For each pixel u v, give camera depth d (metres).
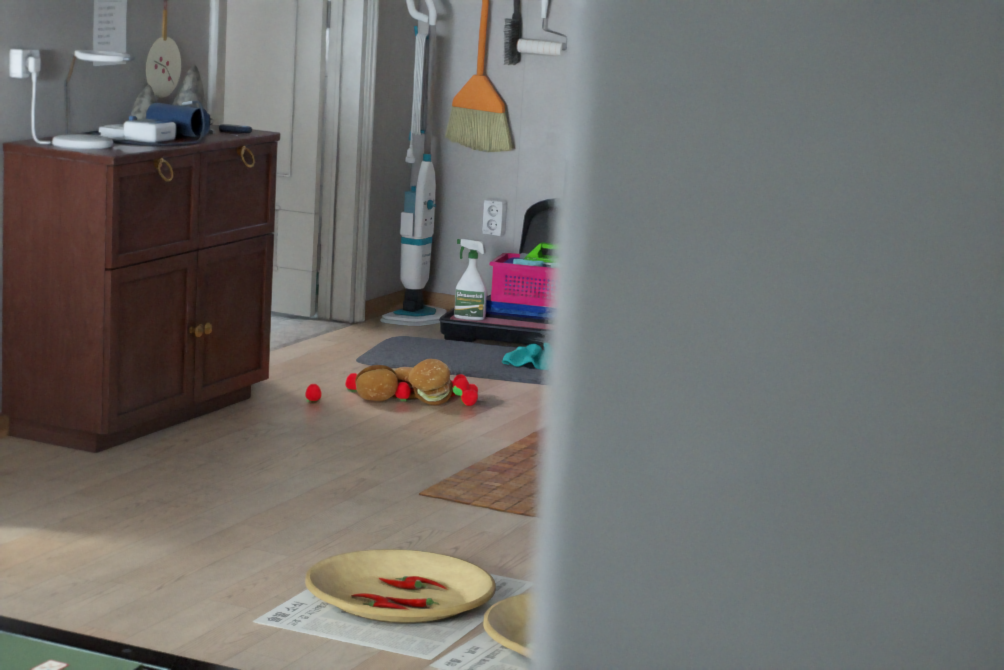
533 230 7.075
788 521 0.259
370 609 4.118
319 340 6.779
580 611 0.274
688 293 0.260
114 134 5.418
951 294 0.245
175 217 5.399
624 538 0.269
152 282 5.344
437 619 4.192
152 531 4.685
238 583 4.371
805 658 0.261
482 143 7.123
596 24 0.260
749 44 0.251
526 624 4.202
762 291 0.255
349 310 7.051
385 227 7.212
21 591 4.242
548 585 0.276
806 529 0.258
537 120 7.084
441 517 4.923
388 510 4.953
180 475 5.140
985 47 0.239
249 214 5.733
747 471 0.260
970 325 0.245
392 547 4.674
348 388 6.103
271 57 6.963
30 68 5.215
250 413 5.786
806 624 0.260
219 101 6.099
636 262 0.262
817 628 0.260
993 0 0.238
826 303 0.252
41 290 5.256
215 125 5.870
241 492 5.028
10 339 5.325
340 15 6.866
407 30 7.153
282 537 4.698
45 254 5.232
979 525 0.248
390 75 7.086
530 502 5.071
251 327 5.829
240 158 5.649
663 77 0.256
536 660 0.279
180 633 4.060
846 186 0.249
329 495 5.047
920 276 0.247
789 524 0.259
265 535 4.705
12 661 3.043
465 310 6.872
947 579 0.251
